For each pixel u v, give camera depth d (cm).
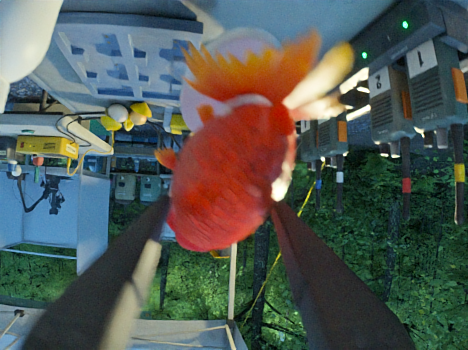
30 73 40.9
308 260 8.5
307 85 7.3
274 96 8.3
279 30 30.6
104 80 44.1
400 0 21.5
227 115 9.6
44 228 321.4
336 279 7.6
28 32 14.0
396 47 23.0
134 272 7.7
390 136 28.2
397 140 29.1
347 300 6.7
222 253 182.9
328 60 5.9
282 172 9.4
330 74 7.1
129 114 63.4
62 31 26.2
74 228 331.9
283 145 8.9
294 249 9.3
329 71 6.8
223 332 173.0
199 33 28.8
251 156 8.8
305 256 8.7
